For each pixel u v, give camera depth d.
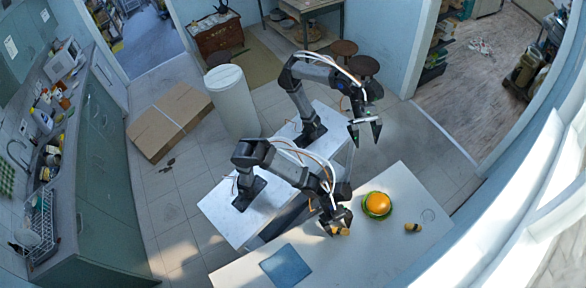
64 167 1.133
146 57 3.363
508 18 3.316
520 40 2.865
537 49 2.078
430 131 2.055
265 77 2.656
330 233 0.909
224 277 0.911
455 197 1.700
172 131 2.254
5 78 0.817
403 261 0.867
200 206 1.126
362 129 2.146
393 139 2.055
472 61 2.552
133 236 1.565
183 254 1.707
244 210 1.090
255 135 2.157
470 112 2.123
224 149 2.193
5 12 0.722
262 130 2.260
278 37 3.102
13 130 1.061
